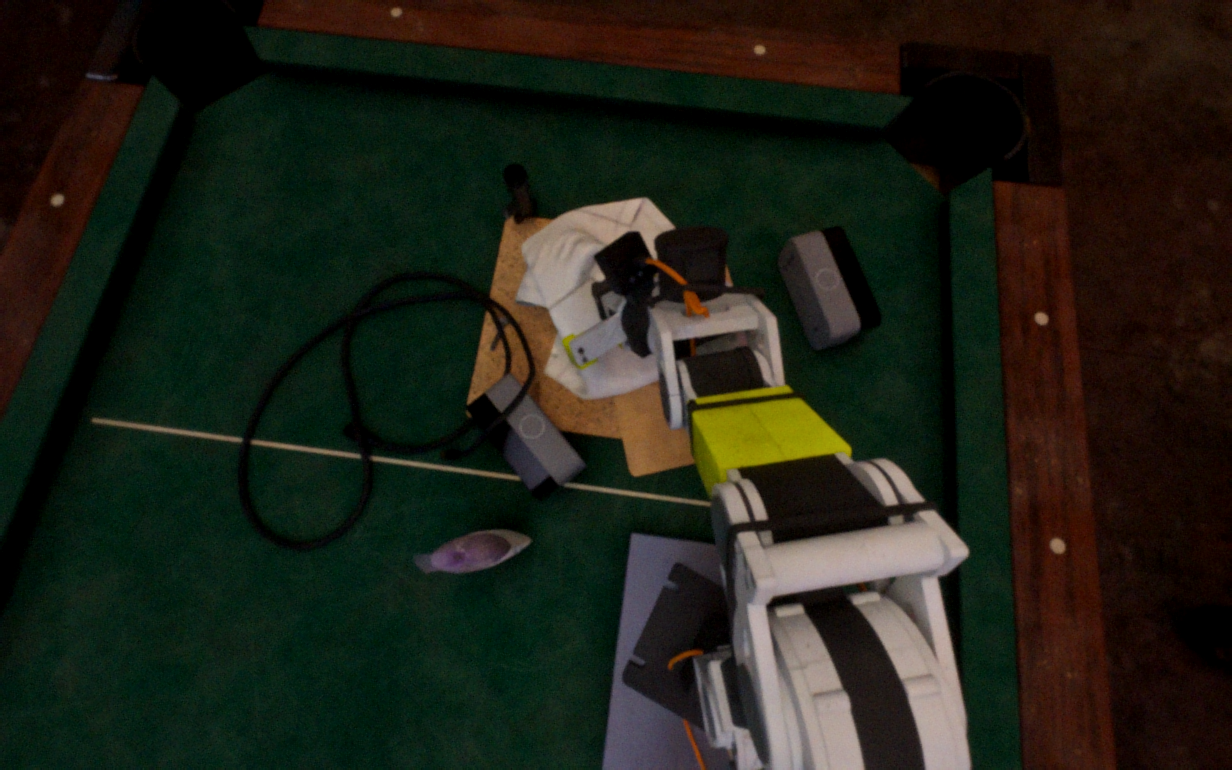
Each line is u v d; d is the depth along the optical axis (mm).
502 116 677
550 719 504
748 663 211
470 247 630
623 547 543
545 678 513
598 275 548
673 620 503
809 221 637
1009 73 640
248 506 550
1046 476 520
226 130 673
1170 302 1419
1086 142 1546
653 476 561
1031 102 628
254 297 615
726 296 384
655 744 485
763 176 653
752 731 213
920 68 645
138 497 558
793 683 186
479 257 627
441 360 595
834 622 203
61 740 501
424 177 654
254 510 554
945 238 631
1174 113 1570
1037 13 1666
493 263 625
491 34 659
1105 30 1649
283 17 667
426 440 572
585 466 542
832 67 644
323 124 675
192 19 702
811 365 592
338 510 554
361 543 545
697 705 434
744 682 215
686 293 347
